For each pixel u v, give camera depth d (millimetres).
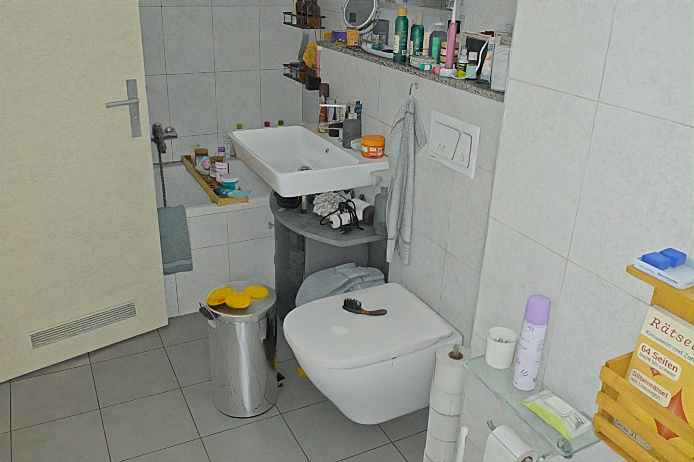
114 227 2439
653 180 1061
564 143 1232
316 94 3317
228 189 2769
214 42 3148
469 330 2016
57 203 2258
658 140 1040
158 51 3038
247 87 3320
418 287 2265
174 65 3099
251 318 2071
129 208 2455
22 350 2352
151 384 2392
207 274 2840
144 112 2364
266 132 2636
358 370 1872
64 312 2416
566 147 1229
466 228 1945
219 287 2227
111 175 2360
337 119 2450
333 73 2620
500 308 1498
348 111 2428
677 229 1033
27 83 2057
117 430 2150
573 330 1289
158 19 2981
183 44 3081
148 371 2467
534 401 1290
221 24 3130
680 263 1003
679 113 996
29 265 2265
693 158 987
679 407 1033
